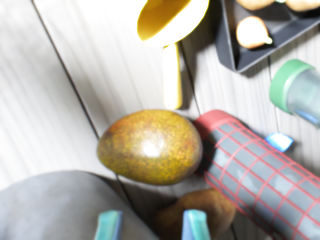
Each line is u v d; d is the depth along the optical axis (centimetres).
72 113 39.8
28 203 35.8
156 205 51.7
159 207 52.2
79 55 38.3
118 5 39.0
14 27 33.8
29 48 35.1
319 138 71.6
